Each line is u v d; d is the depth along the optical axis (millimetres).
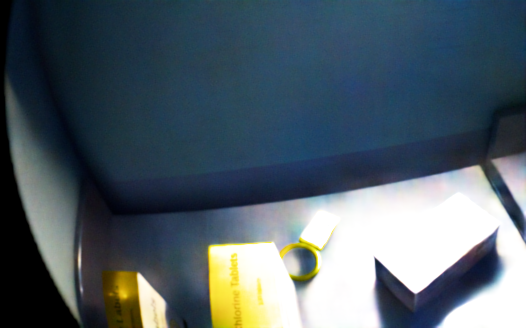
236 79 412
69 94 320
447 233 428
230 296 286
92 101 343
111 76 343
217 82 405
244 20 381
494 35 500
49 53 278
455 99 535
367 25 435
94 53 318
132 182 425
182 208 480
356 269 436
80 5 282
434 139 564
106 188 410
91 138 364
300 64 432
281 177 511
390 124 522
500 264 456
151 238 405
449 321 389
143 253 381
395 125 526
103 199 415
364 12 425
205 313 342
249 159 476
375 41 449
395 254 401
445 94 525
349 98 479
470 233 430
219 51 387
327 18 414
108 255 351
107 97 352
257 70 417
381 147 539
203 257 407
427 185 556
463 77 520
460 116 555
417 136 549
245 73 413
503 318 393
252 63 410
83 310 189
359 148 527
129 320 204
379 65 468
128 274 247
